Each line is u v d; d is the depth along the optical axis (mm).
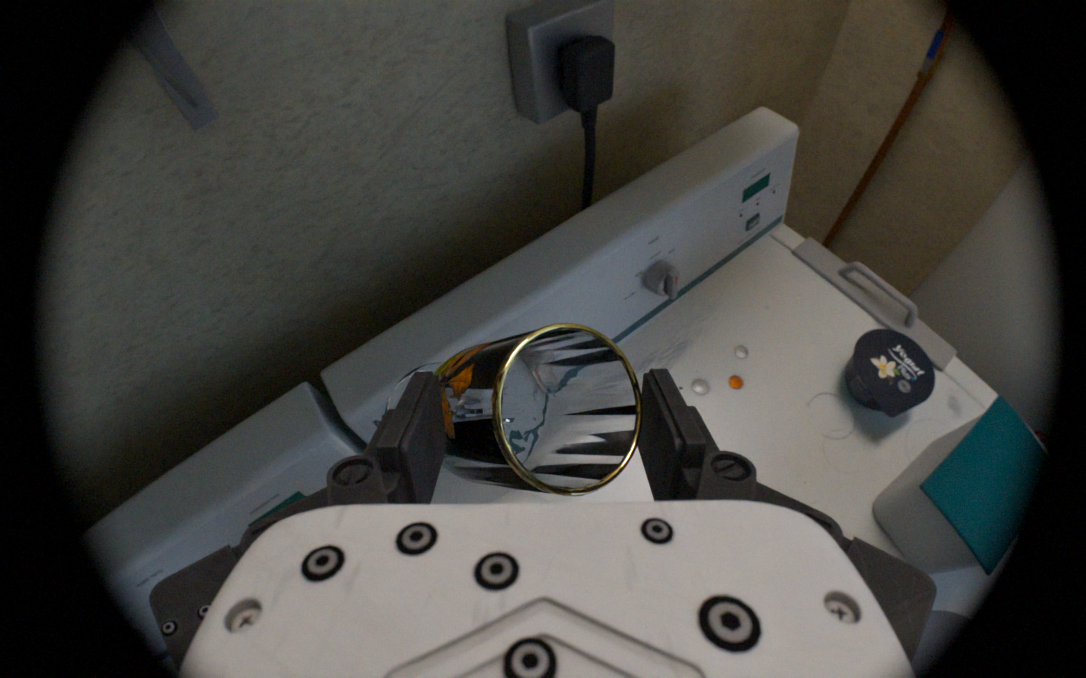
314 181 442
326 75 378
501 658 51
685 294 641
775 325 613
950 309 660
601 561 63
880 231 1088
